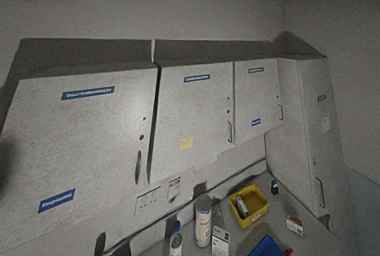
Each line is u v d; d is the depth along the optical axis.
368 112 1.291
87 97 0.687
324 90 1.430
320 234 0.949
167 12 1.232
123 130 0.731
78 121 0.656
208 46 1.370
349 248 1.156
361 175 1.267
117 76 0.761
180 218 0.973
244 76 1.189
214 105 1.006
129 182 0.704
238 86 1.140
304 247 0.888
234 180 1.215
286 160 1.276
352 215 1.262
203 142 0.919
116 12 1.041
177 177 1.033
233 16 1.604
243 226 0.964
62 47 0.864
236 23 1.606
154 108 0.877
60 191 0.591
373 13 1.358
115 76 0.757
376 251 1.144
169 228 0.933
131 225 0.865
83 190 0.624
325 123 1.327
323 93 1.410
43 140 0.595
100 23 0.981
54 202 0.578
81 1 0.952
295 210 1.077
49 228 0.560
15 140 0.560
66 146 0.624
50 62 0.827
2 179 0.529
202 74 1.006
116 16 1.037
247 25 1.687
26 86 0.600
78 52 0.896
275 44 1.878
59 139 0.617
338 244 0.905
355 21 1.457
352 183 1.307
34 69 0.792
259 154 1.423
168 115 0.848
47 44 0.835
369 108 1.289
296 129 1.246
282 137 1.335
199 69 1.002
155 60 1.100
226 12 1.564
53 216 0.571
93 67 0.823
